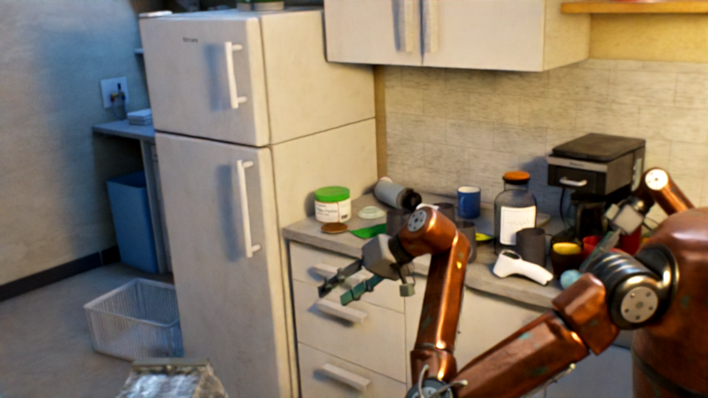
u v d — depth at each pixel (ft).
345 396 8.382
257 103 7.704
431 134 8.876
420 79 8.759
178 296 9.727
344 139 8.894
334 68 8.534
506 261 6.410
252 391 9.194
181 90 8.444
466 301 6.840
